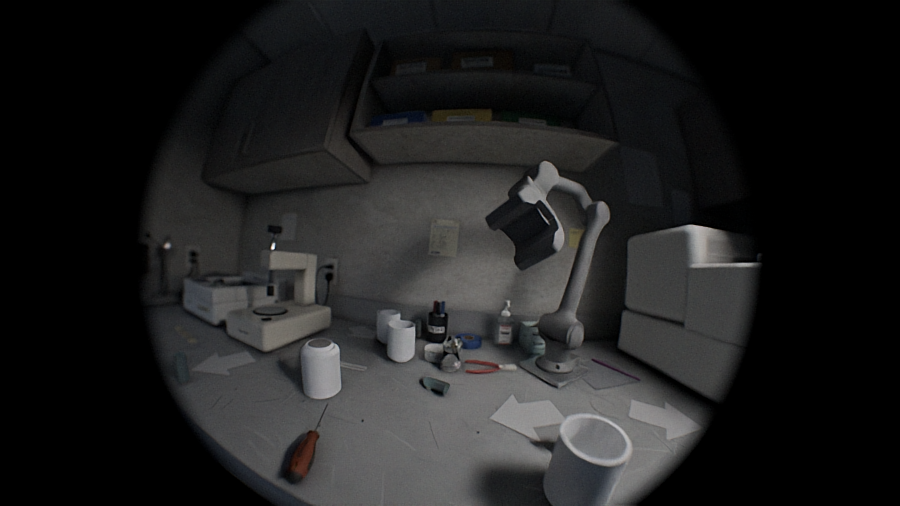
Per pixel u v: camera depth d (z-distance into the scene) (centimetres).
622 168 70.0
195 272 65.4
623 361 46.1
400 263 78.7
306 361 29.0
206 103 56.2
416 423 27.4
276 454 15.6
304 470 13.9
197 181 62.4
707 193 56.8
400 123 60.5
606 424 15.6
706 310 25.5
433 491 15.6
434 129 56.9
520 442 23.4
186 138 52.2
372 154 73.0
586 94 56.5
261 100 59.2
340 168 67.3
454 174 78.3
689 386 25.3
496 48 63.7
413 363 48.8
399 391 35.9
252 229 90.8
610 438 14.6
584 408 29.5
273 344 39.8
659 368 34.8
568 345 40.6
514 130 53.8
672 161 66.4
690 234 31.2
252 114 59.2
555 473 13.6
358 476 16.2
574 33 67.5
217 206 75.4
